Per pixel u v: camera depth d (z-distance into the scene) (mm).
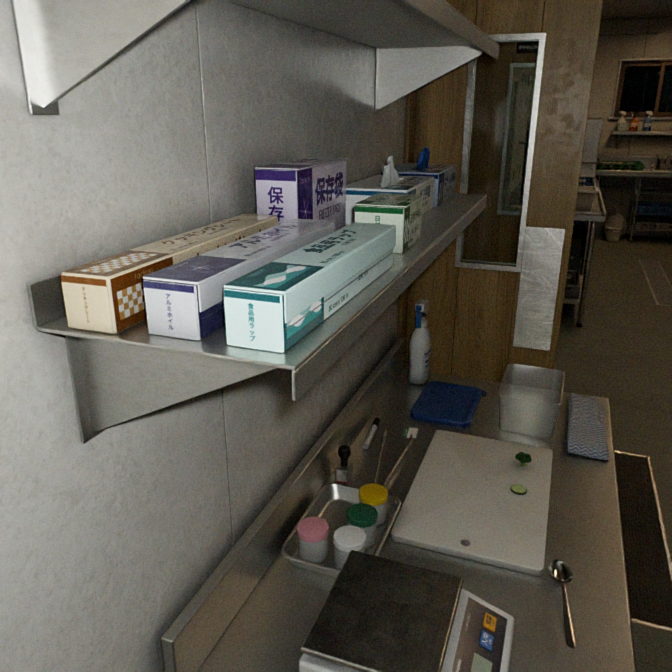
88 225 603
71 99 564
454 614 845
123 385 603
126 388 603
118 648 732
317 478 1240
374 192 1020
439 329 1899
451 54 1320
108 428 668
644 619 1971
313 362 502
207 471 882
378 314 671
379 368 1624
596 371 3850
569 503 1231
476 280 1809
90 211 604
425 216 1135
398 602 864
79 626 662
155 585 791
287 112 985
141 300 561
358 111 1301
